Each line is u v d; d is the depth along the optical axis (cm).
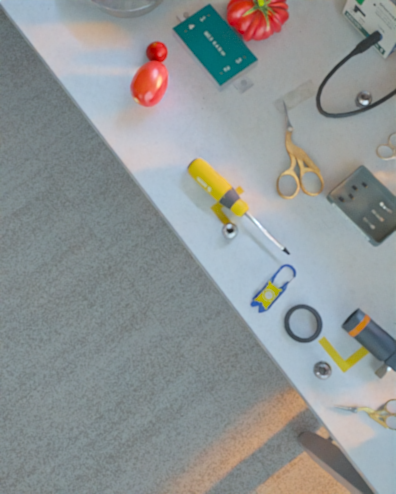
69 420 142.8
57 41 77.1
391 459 63.6
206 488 138.8
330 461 105.5
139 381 145.2
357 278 68.8
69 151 161.4
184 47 76.1
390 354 63.3
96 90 75.2
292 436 141.9
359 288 68.5
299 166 72.0
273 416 143.1
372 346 63.9
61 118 164.0
